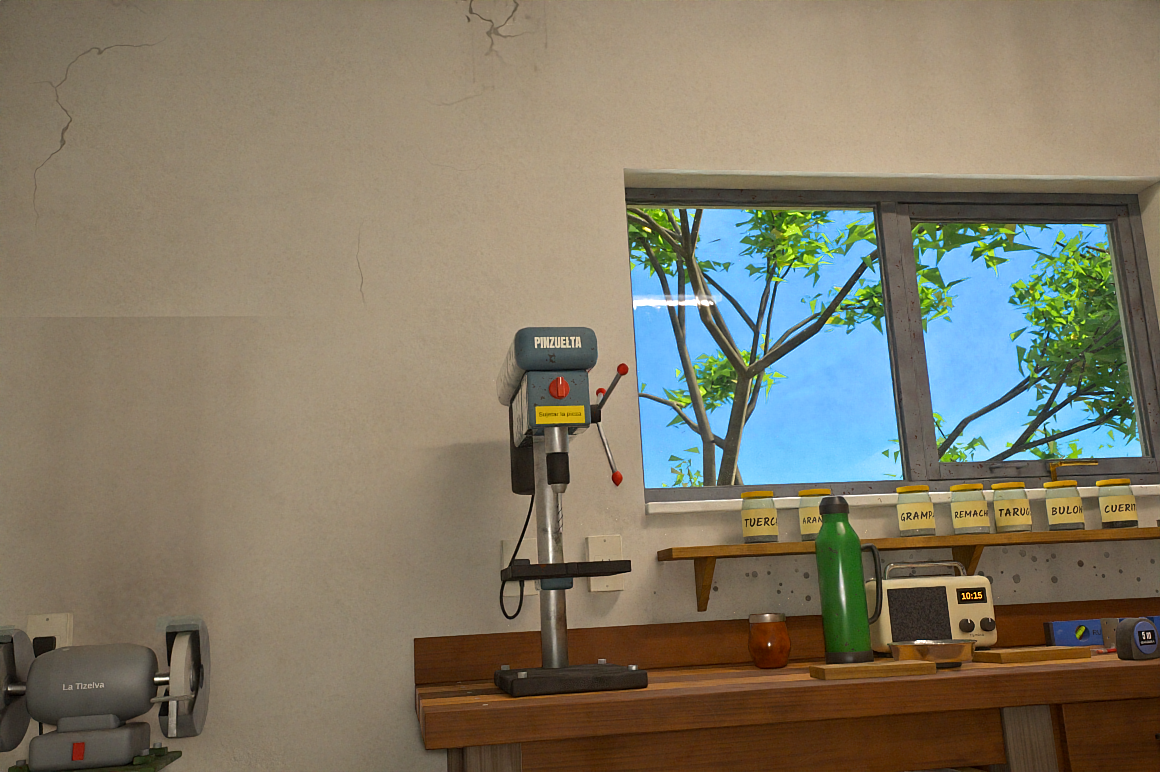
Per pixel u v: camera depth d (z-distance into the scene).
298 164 2.370
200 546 2.173
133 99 2.336
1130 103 2.778
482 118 2.466
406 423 2.294
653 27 2.589
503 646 2.209
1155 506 2.557
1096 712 1.724
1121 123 2.761
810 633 2.325
